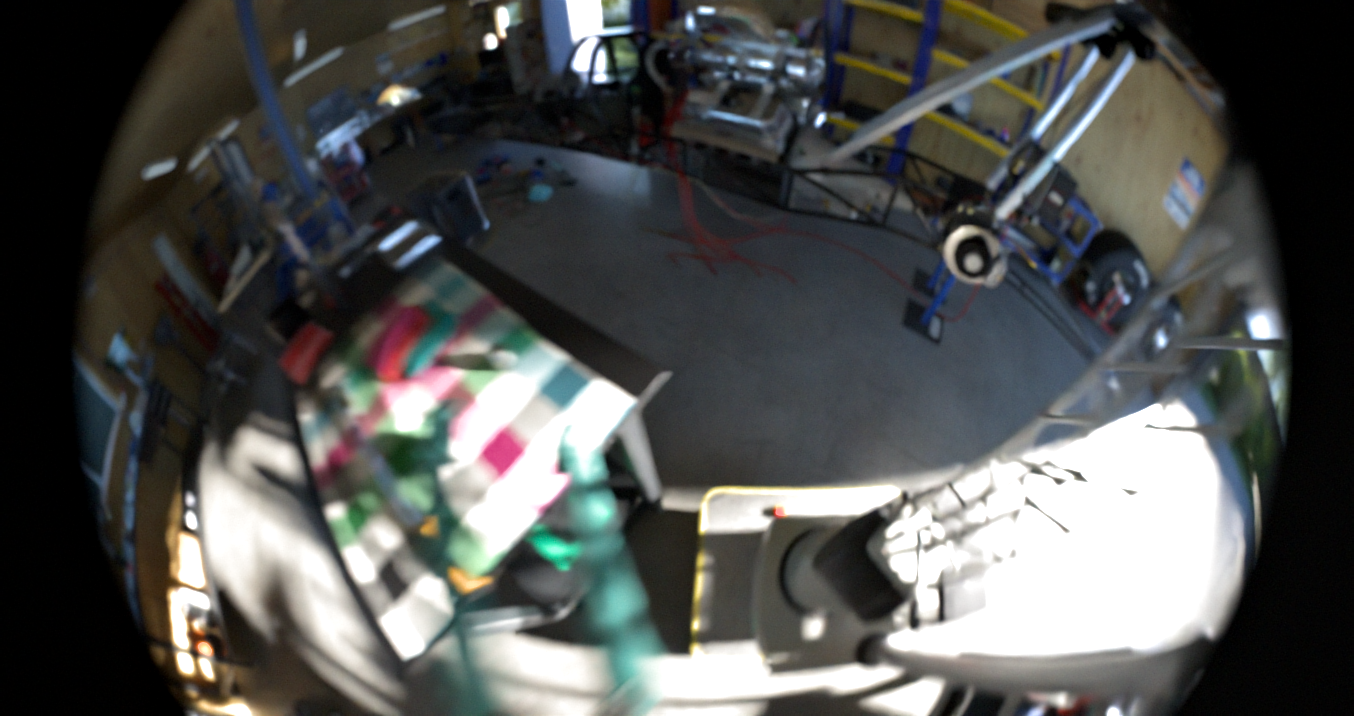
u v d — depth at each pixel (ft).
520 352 1.684
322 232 3.496
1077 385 0.560
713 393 4.905
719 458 4.350
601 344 1.707
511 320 1.808
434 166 11.358
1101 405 4.204
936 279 5.980
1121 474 3.144
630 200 7.617
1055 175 2.405
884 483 4.013
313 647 2.019
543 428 1.442
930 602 2.981
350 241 2.536
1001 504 3.558
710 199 7.953
